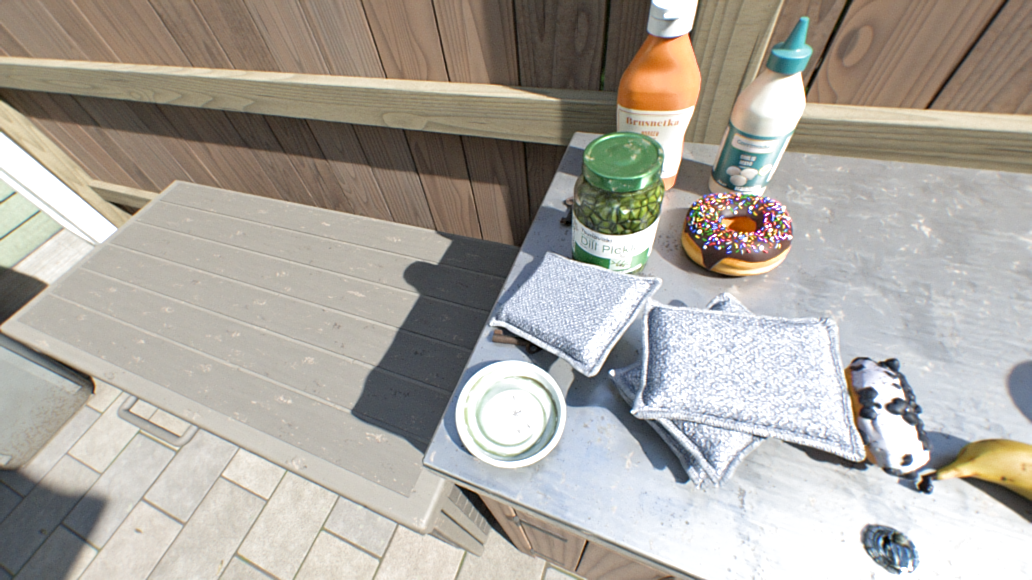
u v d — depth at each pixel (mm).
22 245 1792
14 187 1680
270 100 983
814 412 274
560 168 582
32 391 1364
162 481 1308
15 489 1365
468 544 898
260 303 895
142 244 1083
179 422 1426
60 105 1472
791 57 376
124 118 1375
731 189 481
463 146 930
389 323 813
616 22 622
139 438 1411
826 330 318
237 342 840
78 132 1584
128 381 825
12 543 1259
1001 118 530
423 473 636
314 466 667
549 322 385
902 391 281
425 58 788
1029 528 281
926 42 513
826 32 540
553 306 395
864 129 574
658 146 365
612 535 314
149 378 818
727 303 367
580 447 355
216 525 1203
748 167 453
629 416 365
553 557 836
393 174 1083
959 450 314
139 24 1007
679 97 424
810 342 305
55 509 1304
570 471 345
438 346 765
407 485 626
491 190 993
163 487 1296
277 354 807
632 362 394
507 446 355
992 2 467
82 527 1257
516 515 571
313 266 943
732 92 555
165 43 1024
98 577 1166
